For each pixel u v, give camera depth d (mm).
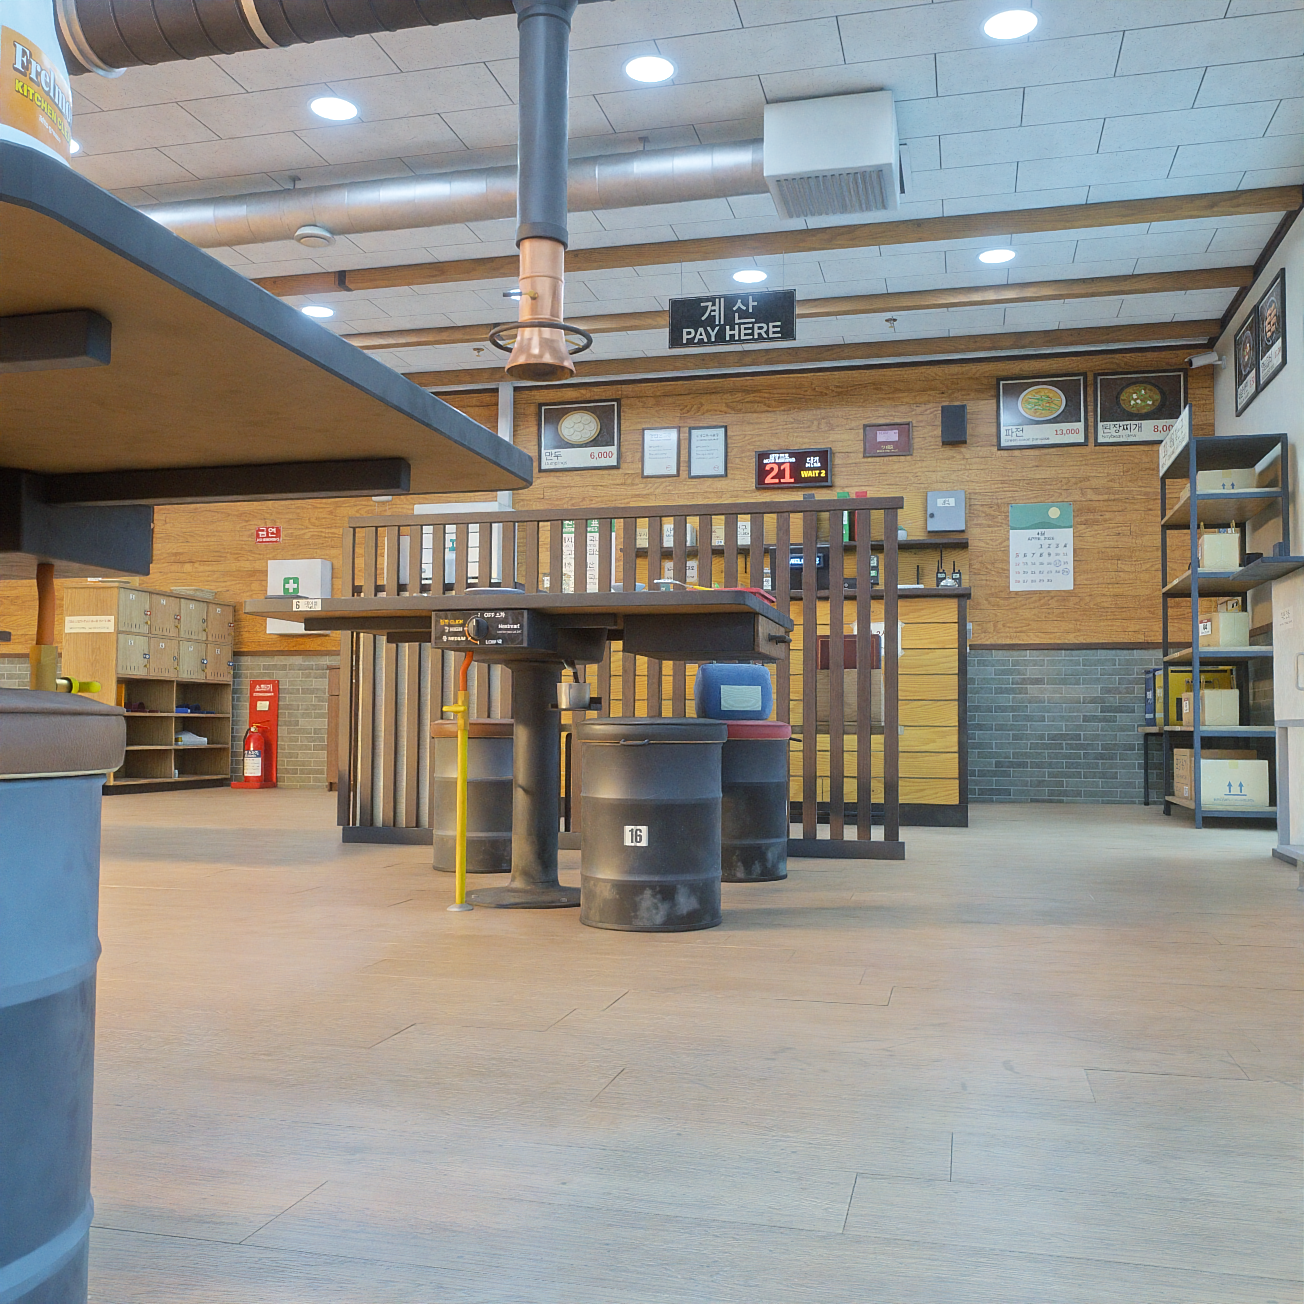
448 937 2553
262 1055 1631
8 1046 718
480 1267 997
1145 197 5377
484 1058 1624
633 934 2605
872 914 2907
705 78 4414
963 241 5874
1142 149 4934
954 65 4319
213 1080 1515
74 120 4752
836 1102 1443
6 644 9265
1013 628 7531
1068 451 7506
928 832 5234
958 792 5523
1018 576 7534
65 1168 766
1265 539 6082
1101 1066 1604
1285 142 4867
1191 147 4912
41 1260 739
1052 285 6370
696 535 8014
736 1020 1845
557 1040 1721
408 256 6108
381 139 4890
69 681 1387
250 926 2676
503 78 4423
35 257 711
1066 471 7503
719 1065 1598
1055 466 7520
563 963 2279
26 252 704
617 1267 999
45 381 969
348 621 3050
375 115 4697
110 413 1067
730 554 4311
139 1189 1158
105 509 1417
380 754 4622
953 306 6552
